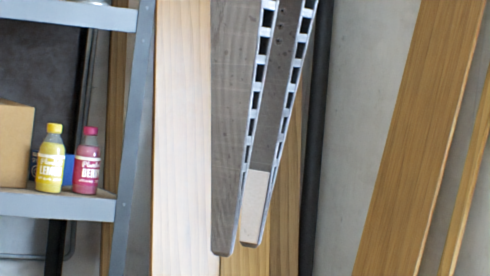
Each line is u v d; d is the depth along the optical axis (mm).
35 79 3495
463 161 3184
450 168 3230
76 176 3153
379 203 3263
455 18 3151
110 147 3515
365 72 3621
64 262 3652
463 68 3078
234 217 545
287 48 576
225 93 535
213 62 534
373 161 3549
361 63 3643
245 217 583
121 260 3150
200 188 3400
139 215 3732
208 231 3393
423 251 3305
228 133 538
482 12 3070
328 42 3726
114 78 3536
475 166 3047
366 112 3600
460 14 3136
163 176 3359
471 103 3172
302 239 3689
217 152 542
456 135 3218
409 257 3100
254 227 582
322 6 3727
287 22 576
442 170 3071
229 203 544
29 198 3038
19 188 3122
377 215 3259
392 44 3509
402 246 3135
